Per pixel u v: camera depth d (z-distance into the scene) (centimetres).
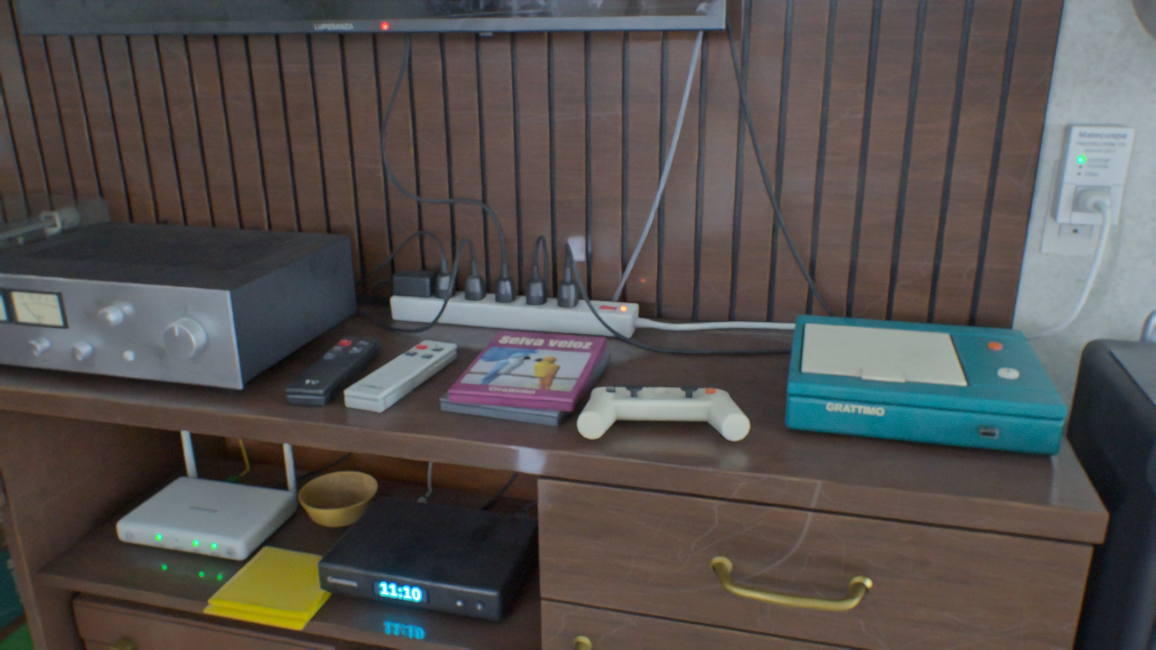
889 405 86.8
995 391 85.8
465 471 144.0
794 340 99.8
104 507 128.9
